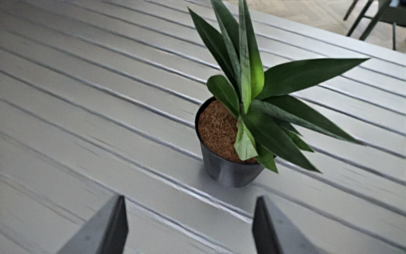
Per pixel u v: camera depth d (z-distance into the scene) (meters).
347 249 0.358
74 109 0.483
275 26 0.677
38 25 0.634
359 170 0.432
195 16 0.344
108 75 0.539
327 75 0.262
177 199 0.390
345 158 0.446
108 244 0.088
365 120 0.503
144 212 0.389
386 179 0.425
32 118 0.467
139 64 0.563
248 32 0.264
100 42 0.603
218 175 0.379
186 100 0.521
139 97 0.507
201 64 0.572
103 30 0.644
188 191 0.411
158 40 0.616
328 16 2.114
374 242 0.365
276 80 0.299
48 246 0.344
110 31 0.636
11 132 0.447
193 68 0.563
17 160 0.416
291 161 0.242
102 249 0.086
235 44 0.303
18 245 0.343
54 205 0.389
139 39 0.615
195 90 0.524
